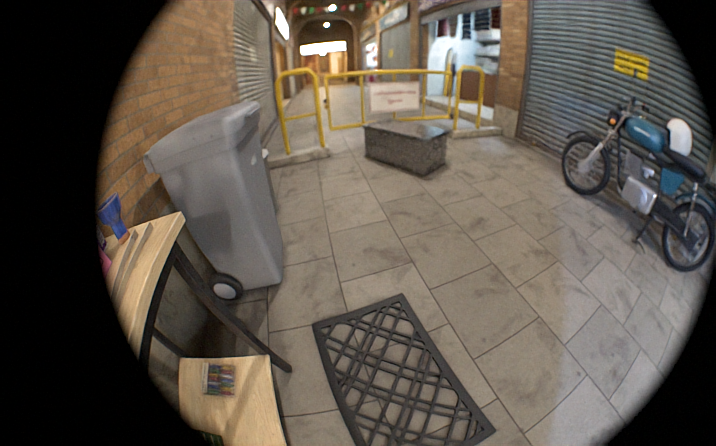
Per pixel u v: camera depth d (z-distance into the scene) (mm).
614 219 1460
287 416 482
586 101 1851
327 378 644
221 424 258
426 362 736
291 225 1421
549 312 873
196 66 863
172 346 359
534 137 2740
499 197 1739
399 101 2431
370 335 834
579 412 423
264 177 1002
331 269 1130
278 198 1702
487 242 1312
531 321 850
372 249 1266
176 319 505
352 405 572
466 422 513
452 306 958
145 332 118
